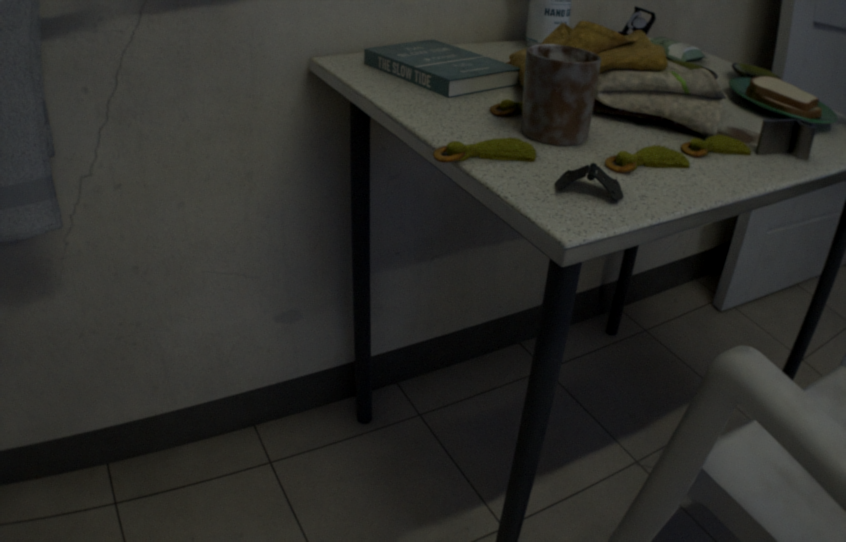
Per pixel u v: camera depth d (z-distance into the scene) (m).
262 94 0.972
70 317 0.978
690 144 0.701
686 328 1.641
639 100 0.748
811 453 0.488
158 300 1.051
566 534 1.092
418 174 1.189
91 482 1.103
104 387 1.073
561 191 0.589
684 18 1.319
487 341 1.511
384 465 1.226
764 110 0.881
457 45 1.065
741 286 1.683
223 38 0.897
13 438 1.012
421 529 1.098
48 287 0.933
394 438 1.289
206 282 1.082
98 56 0.812
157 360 1.105
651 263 1.689
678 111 0.731
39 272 0.913
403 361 1.408
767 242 1.637
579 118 0.671
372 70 0.907
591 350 1.555
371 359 1.359
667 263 1.730
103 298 0.995
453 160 0.626
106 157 0.891
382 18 1.004
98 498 1.073
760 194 0.626
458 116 0.750
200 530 1.051
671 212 0.565
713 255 1.841
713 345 1.580
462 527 1.105
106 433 1.120
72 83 0.810
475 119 0.744
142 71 0.858
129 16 0.807
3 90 0.677
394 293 1.301
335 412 1.343
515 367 1.494
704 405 0.621
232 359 1.186
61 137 0.838
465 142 0.680
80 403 1.061
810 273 1.851
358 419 1.319
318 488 1.165
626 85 0.746
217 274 1.086
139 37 0.831
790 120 0.710
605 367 1.501
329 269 1.196
